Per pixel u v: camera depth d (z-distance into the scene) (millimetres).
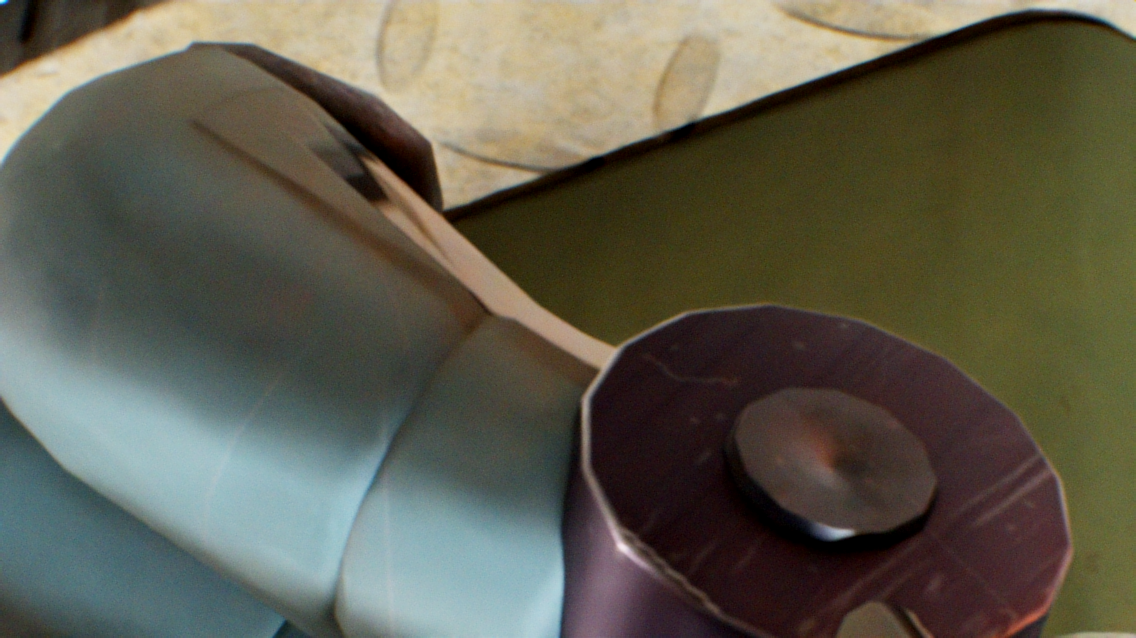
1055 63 393
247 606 97
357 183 85
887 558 76
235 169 82
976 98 395
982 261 380
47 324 83
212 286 81
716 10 403
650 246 414
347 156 86
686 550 75
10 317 84
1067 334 368
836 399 80
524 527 78
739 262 403
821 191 401
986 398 82
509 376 79
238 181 82
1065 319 370
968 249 382
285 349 80
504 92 419
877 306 386
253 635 97
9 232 84
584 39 409
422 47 411
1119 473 357
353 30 408
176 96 84
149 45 412
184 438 82
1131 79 395
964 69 399
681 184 417
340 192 82
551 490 78
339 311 80
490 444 79
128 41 411
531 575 78
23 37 422
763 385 80
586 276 417
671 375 80
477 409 79
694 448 78
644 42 409
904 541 77
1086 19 403
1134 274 375
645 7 403
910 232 389
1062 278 373
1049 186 382
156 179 82
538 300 420
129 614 97
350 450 80
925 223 389
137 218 82
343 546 81
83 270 82
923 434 80
